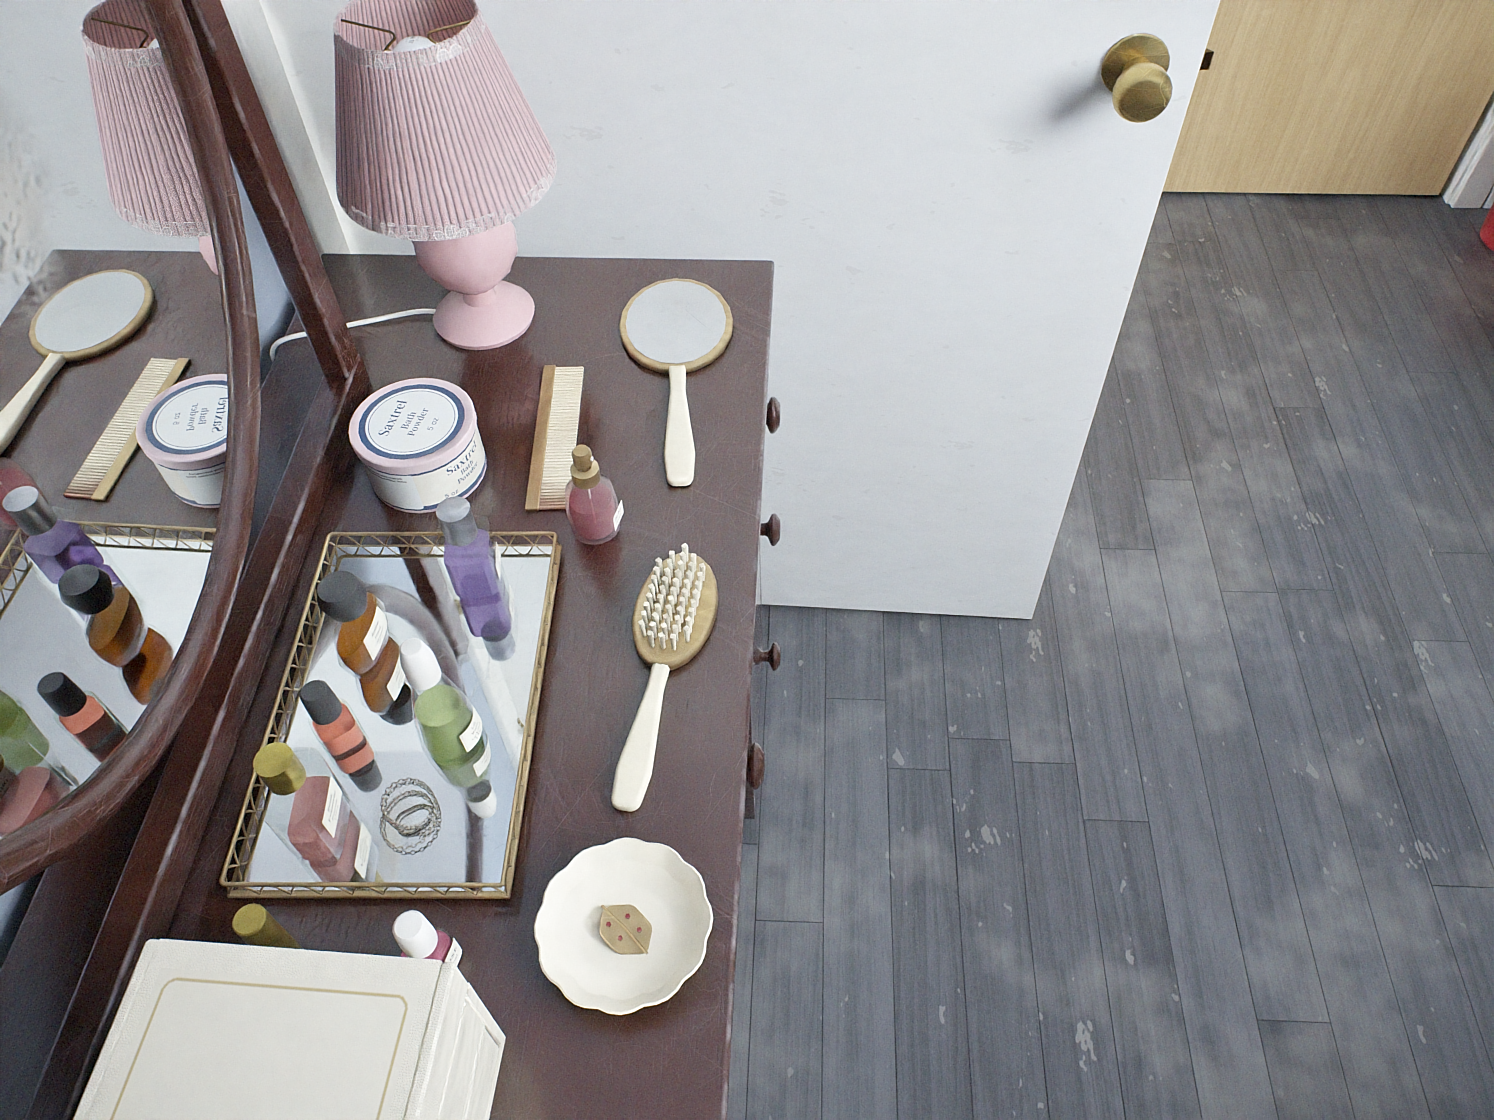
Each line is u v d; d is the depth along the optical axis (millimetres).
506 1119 681
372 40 956
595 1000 704
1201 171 2422
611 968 731
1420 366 2133
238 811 808
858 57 1083
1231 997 1433
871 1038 1409
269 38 1092
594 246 1281
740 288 1154
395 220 940
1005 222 1214
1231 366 2140
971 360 1370
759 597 1545
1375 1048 1393
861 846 1564
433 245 1022
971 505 1577
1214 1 1016
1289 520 1908
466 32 879
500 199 949
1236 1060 1387
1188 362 2149
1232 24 2172
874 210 1215
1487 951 1464
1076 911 1504
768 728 1680
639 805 800
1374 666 1730
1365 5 2133
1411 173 2403
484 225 949
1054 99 1101
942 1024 1418
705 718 848
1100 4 1026
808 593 1771
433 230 942
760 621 1606
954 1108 1359
